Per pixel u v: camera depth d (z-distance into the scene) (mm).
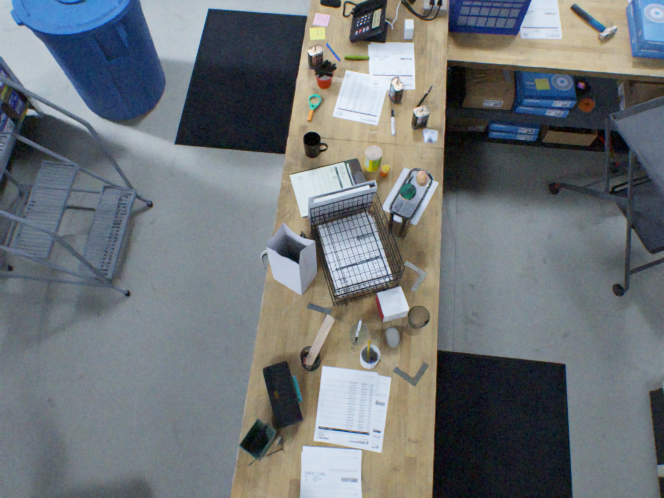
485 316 3269
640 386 3102
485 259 3407
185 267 3415
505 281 3350
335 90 2733
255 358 2231
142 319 3292
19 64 4041
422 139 2617
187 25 4160
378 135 2629
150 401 3110
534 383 3109
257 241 3475
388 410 2147
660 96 3148
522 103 3280
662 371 3132
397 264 2202
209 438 3030
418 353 2229
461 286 3342
